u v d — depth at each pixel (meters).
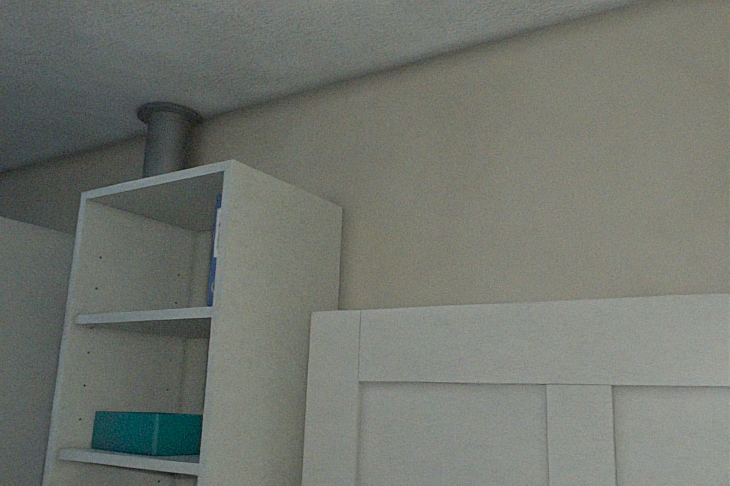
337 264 1.420
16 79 1.578
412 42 1.356
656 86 1.149
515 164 1.260
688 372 0.906
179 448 1.250
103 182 1.942
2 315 1.615
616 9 1.216
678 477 0.898
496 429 1.035
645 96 1.156
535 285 1.191
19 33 1.376
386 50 1.390
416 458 1.091
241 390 1.153
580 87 1.222
